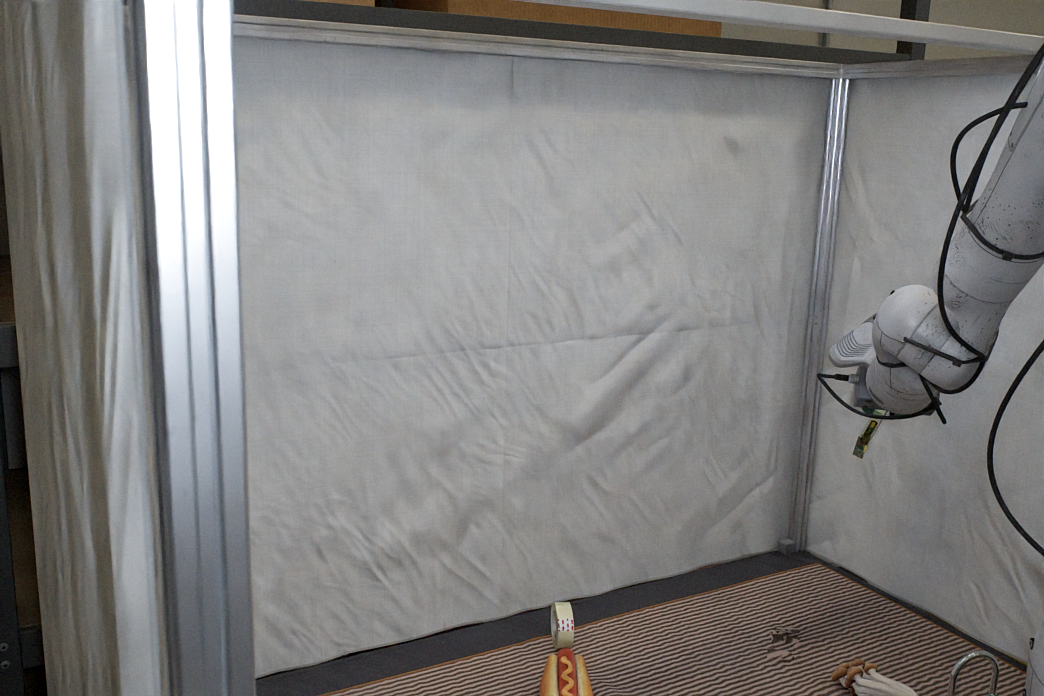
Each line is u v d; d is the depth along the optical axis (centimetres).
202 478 24.4
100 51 23.1
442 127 109.7
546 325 121.6
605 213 122.8
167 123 21.9
